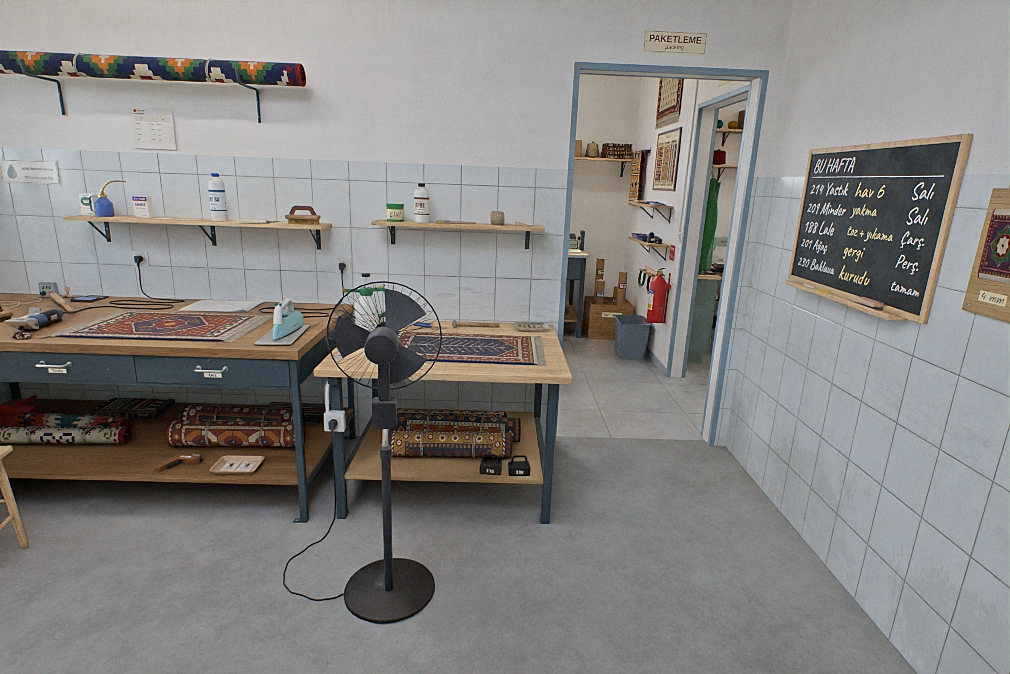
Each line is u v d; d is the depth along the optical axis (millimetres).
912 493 1885
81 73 2680
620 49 2822
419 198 2873
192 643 1848
